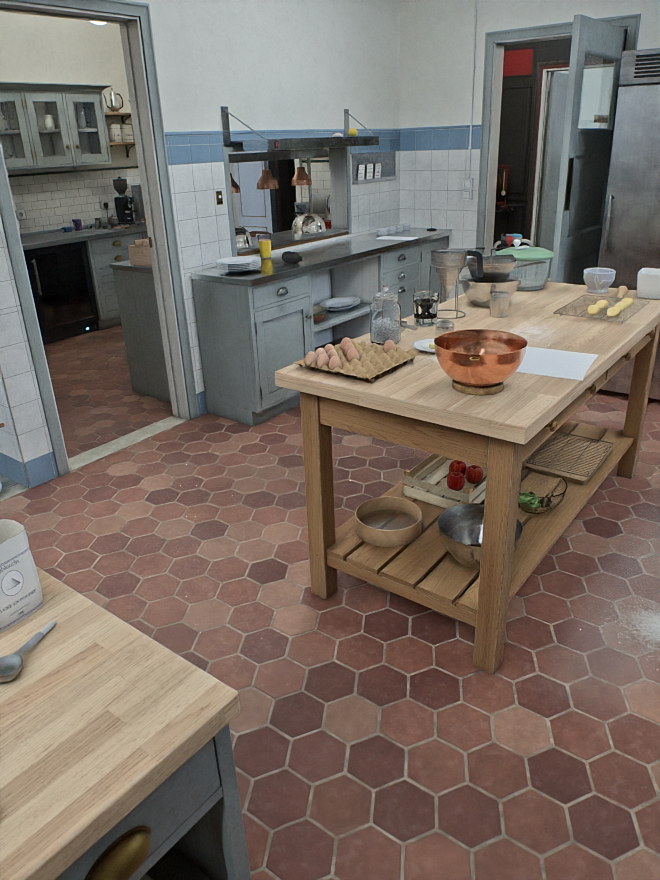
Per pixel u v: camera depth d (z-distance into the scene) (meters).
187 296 3.932
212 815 1.028
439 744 1.859
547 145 6.973
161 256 3.785
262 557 2.747
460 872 1.524
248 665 2.175
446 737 1.880
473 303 2.854
